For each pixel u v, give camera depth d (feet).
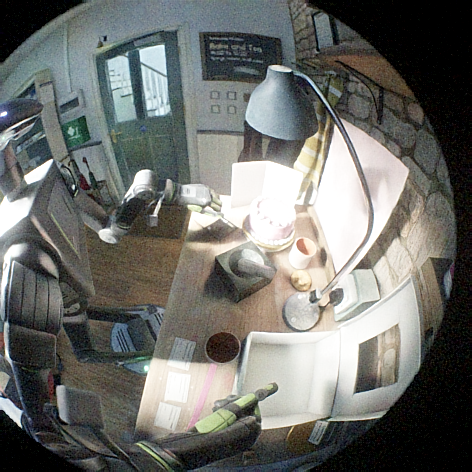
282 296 1.658
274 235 1.827
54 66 2.757
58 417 1.559
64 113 4.394
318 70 1.712
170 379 1.198
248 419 0.336
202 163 5.744
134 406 2.729
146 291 4.986
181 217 6.913
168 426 0.858
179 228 6.533
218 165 5.696
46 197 0.828
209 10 1.712
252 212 1.898
